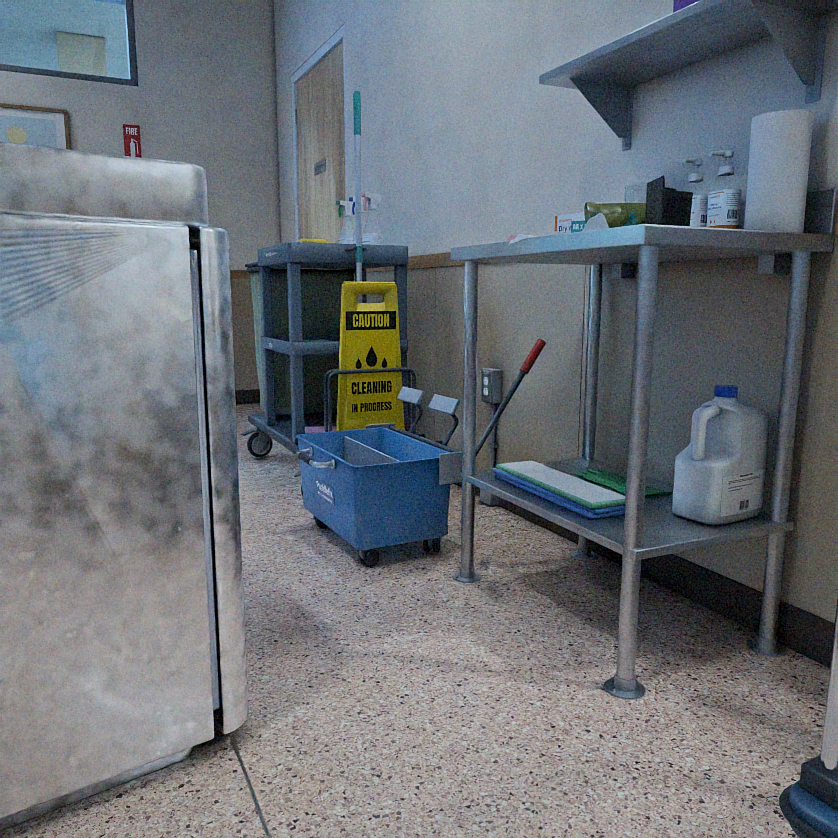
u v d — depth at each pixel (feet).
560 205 7.458
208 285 3.666
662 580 6.490
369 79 11.696
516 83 8.007
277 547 7.480
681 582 6.283
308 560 7.115
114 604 3.598
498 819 3.601
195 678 3.919
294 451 9.375
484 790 3.812
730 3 4.588
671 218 4.801
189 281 3.604
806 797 2.790
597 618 5.849
